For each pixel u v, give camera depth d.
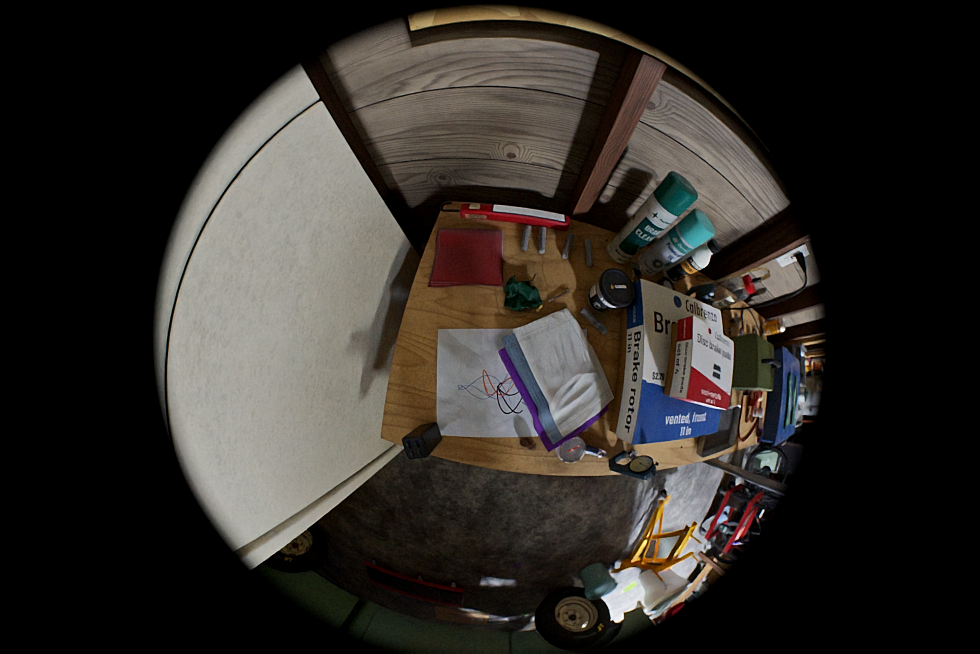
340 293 0.267
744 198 0.141
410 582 0.773
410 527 0.991
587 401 0.318
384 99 0.178
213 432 0.058
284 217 0.126
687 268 0.297
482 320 0.362
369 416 0.402
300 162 0.108
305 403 0.212
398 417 0.334
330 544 0.890
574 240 0.390
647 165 0.242
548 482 1.056
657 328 0.273
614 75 0.090
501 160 0.355
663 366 0.261
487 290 0.372
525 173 0.381
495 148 0.320
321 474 0.227
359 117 0.208
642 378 0.260
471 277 0.369
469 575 0.884
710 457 0.283
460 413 0.334
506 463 0.317
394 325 0.476
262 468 0.113
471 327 0.361
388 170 0.393
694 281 0.373
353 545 0.915
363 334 0.353
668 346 0.267
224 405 0.080
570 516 0.993
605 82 0.111
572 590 0.731
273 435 0.145
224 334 0.085
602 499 1.006
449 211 0.392
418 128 0.268
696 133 0.108
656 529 0.880
